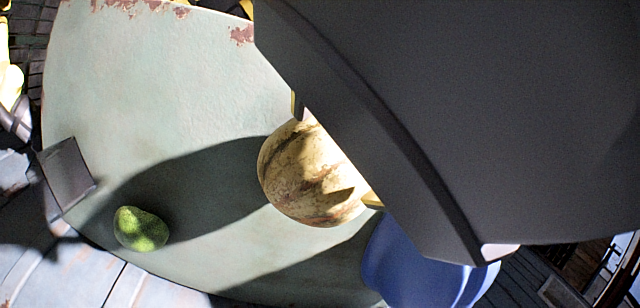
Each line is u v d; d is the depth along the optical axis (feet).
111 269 0.606
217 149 0.633
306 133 0.443
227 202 0.697
